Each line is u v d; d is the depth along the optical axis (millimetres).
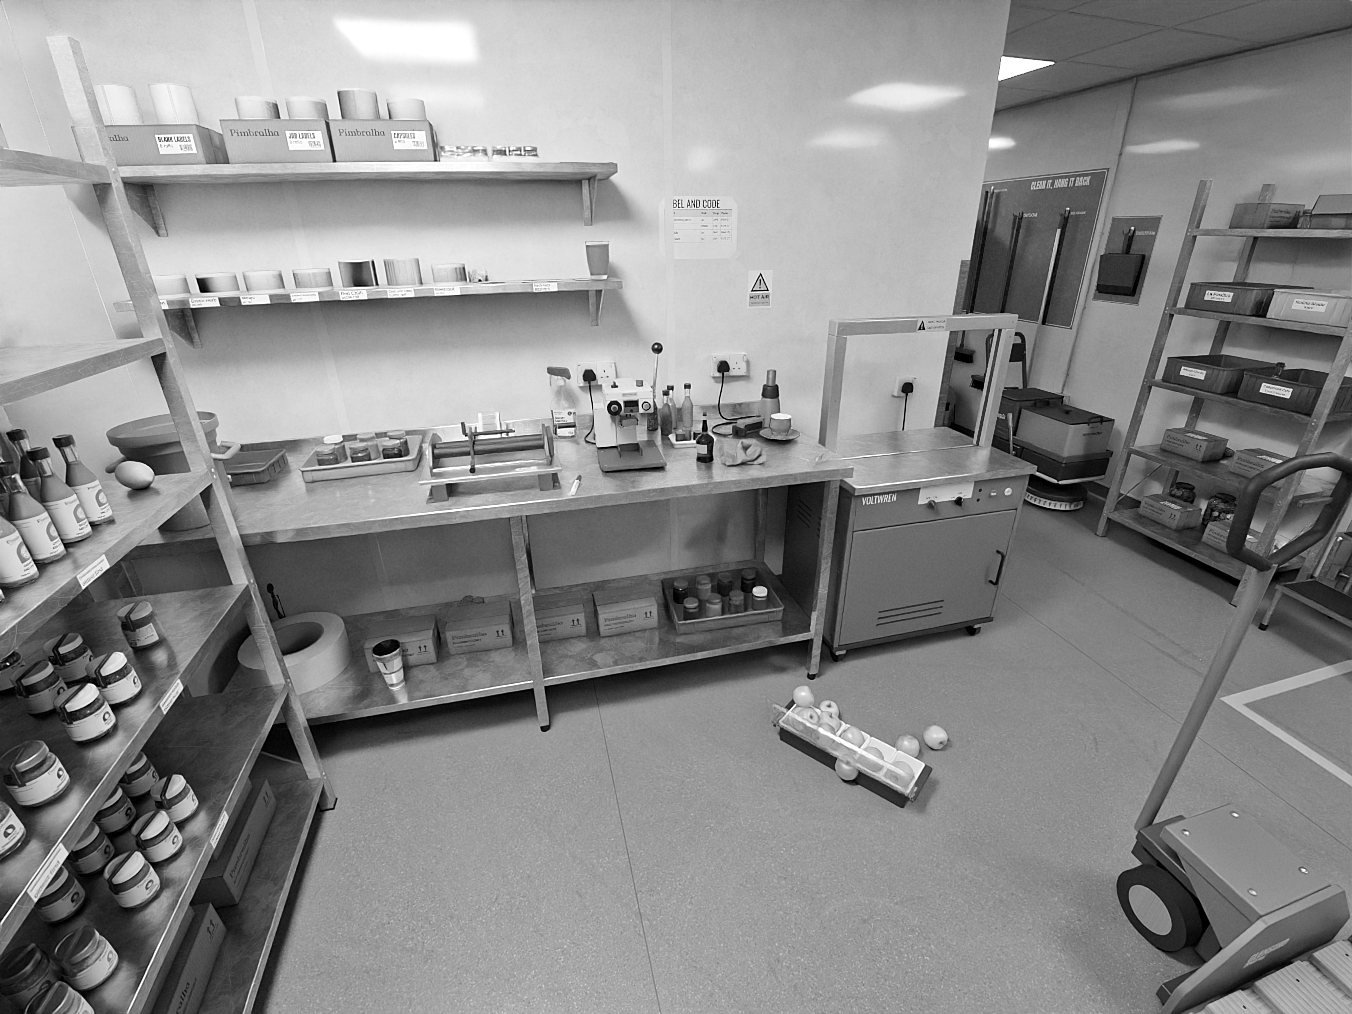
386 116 1778
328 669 1987
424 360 2088
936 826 1716
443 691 1953
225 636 2101
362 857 1643
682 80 1939
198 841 1147
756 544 2704
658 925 1475
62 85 1003
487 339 2113
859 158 2182
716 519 2657
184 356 1892
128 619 1170
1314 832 1645
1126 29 2544
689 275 2201
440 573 2427
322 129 1581
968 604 2414
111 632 1257
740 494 2637
